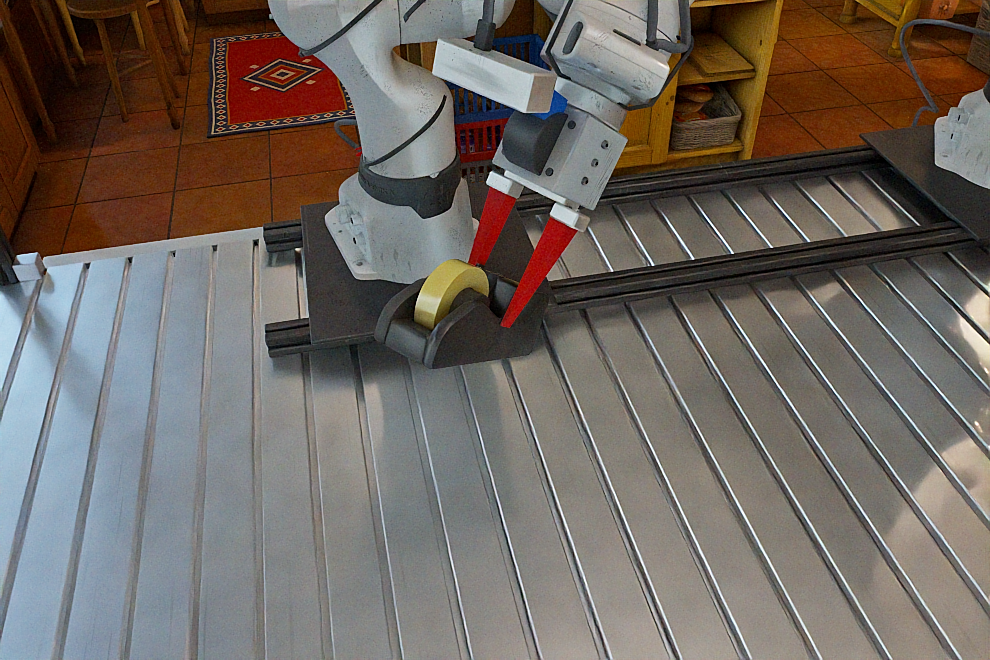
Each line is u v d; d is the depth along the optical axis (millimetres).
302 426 896
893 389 923
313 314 981
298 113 3281
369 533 792
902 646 696
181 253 1140
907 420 893
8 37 2851
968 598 728
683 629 712
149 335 1013
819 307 1033
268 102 3362
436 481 837
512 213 1135
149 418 913
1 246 1059
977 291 1050
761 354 969
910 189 1234
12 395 938
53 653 705
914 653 691
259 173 2949
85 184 2916
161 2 3364
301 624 722
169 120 3270
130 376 959
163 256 1136
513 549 776
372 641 709
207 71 3617
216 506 818
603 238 1150
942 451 855
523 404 920
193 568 771
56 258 1142
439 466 852
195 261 1126
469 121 2591
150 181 2923
